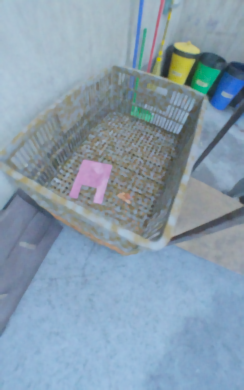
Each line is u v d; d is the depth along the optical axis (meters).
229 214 0.283
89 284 0.770
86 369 0.593
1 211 0.473
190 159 0.325
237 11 1.158
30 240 0.617
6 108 0.336
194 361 0.639
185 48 1.262
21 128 0.415
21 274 0.615
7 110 0.341
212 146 0.617
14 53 0.292
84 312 0.705
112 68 0.512
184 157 0.382
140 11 0.579
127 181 0.555
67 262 0.807
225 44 1.292
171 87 0.499
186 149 0.404
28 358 0.590
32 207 0.571
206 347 0.667
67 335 0.644
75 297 0.733
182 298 0.774
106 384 0.579
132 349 0.643
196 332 0.695
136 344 0.655
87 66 0.529
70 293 0.739
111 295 0.757
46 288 0.733
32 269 0.684
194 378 0.615
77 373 0.585
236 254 0.681
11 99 0.336
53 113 0.375
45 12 0.314
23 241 0.569
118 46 0.631
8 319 0.607
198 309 0.749
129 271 0.820
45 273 0.766
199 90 1.548
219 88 1.447
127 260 0.844
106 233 0.329
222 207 0.788
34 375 0.572
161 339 0.673
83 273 0.792
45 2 0.309
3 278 0.516
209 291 0.796
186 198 0.788
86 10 0.400
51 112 0.366
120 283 0.788
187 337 0.682
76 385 0.570
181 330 0.697
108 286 0.776
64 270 0.786
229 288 0.808
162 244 0.243
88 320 0.689
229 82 1.317
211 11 1.196
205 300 0.773
